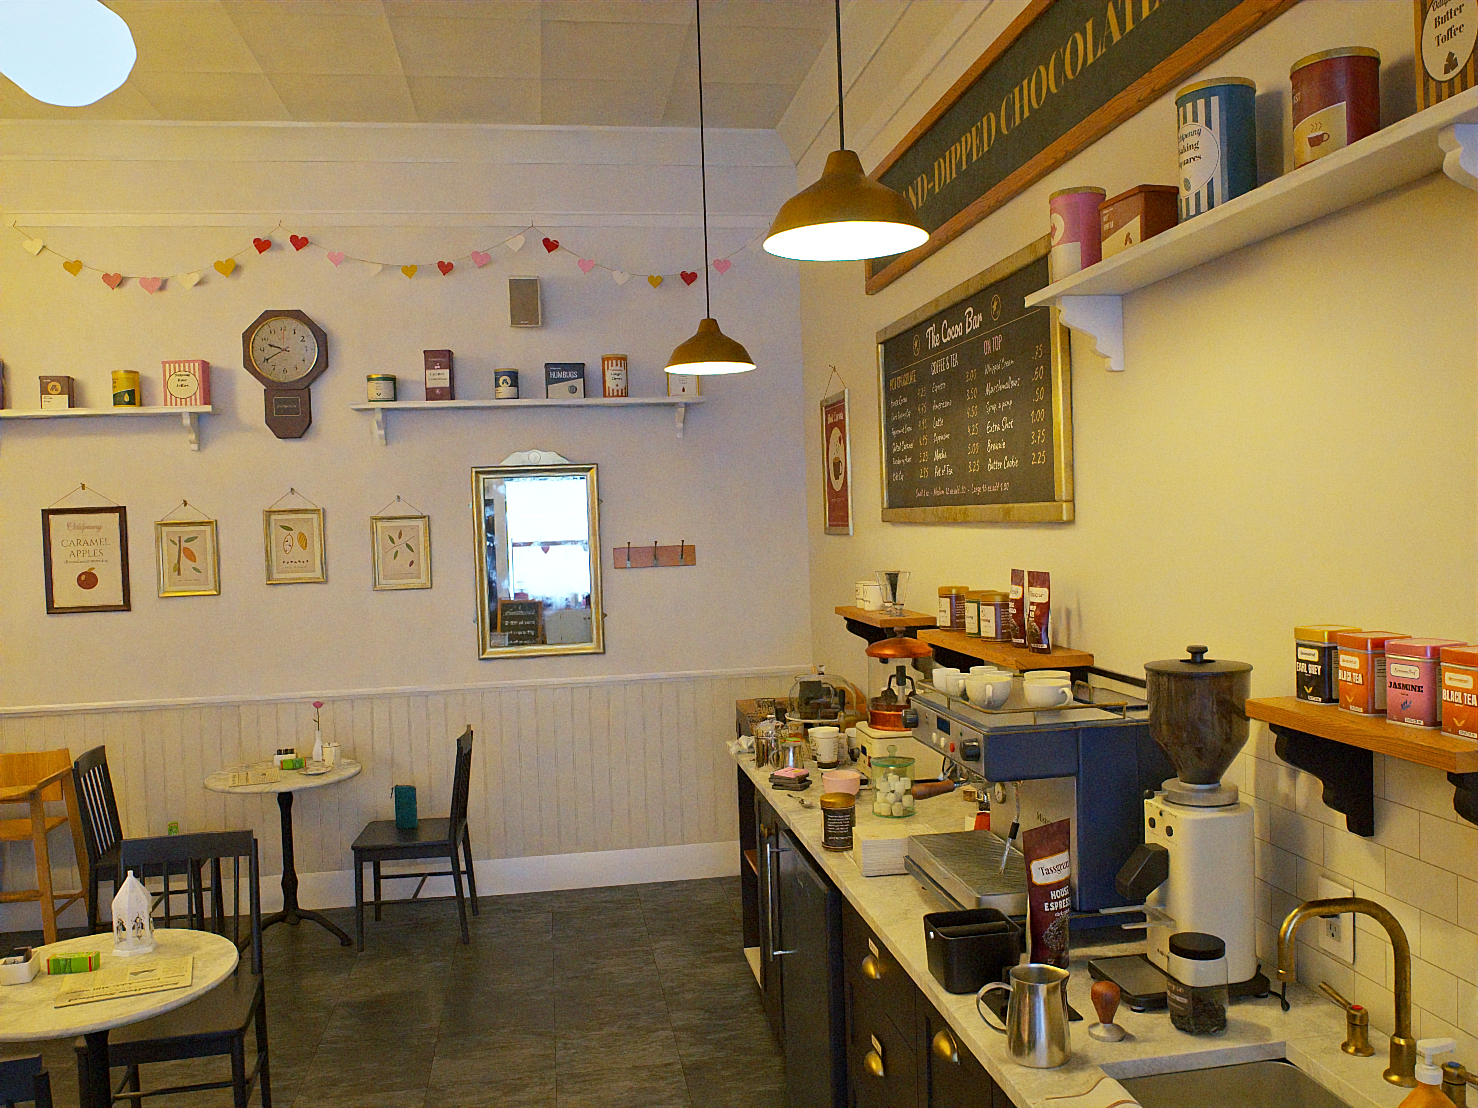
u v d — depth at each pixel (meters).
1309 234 1.987
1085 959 2.224
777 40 4.652
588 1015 4.247
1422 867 1.766
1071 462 2.909
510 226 5.621
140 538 5.388
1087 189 2.582
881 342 4.406
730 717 5.854
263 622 5.485
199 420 5.418
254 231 5.437
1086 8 2.707
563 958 4.815
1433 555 1.735
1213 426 2.300
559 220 5.639
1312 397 1.998
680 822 5.825
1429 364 1.727
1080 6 2.736
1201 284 2.320
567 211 5.645
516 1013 4.283
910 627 3.996
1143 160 2.521
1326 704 1.790
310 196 5.474
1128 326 2.617
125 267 5.350
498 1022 4.210
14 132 5.189
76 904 5.365
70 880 5.372
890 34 4.240
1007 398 3.270
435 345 5.582
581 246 5.681
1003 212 3.288
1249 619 2.205
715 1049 3.940
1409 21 1.734
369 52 4.608
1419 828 1.770
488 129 5.487
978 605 3.242
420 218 5.530
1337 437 1.938
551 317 5.666
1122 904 2.290
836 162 2.023
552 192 5.653
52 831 5.354
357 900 4.948
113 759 5.391
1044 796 2.425
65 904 5.036
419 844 4.972
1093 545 2.828
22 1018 2.526
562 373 5.548
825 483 5.439
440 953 4.914
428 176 5.558
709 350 3.609
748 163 5.789
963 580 3.722
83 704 5.352
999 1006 1.977
